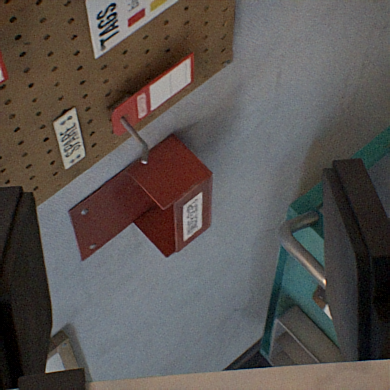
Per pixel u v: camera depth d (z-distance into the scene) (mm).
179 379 130
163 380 130
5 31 835
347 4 1364
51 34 885
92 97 1018
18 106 934
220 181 1531
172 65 1087
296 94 1482
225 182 1549
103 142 1108
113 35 949
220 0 1054
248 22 1194
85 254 1361
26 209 189
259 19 1209
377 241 166
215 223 1662
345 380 127
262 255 2016
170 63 1081
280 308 2121
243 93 1342
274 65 1345
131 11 940
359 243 169
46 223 1216
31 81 918
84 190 1222
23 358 172
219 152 1439
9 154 987
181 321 1959
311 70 1452
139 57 1024
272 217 1867
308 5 1278
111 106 1062
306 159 1749
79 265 1387
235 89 1314
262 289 2227
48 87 946
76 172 1117
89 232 1316
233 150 1472
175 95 1147
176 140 1268
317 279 1519
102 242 1372
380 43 1572
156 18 990
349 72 1572
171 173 1249
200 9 1039
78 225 1275
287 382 127
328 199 193
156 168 1252
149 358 1996
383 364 130
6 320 167
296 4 1251
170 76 1056
